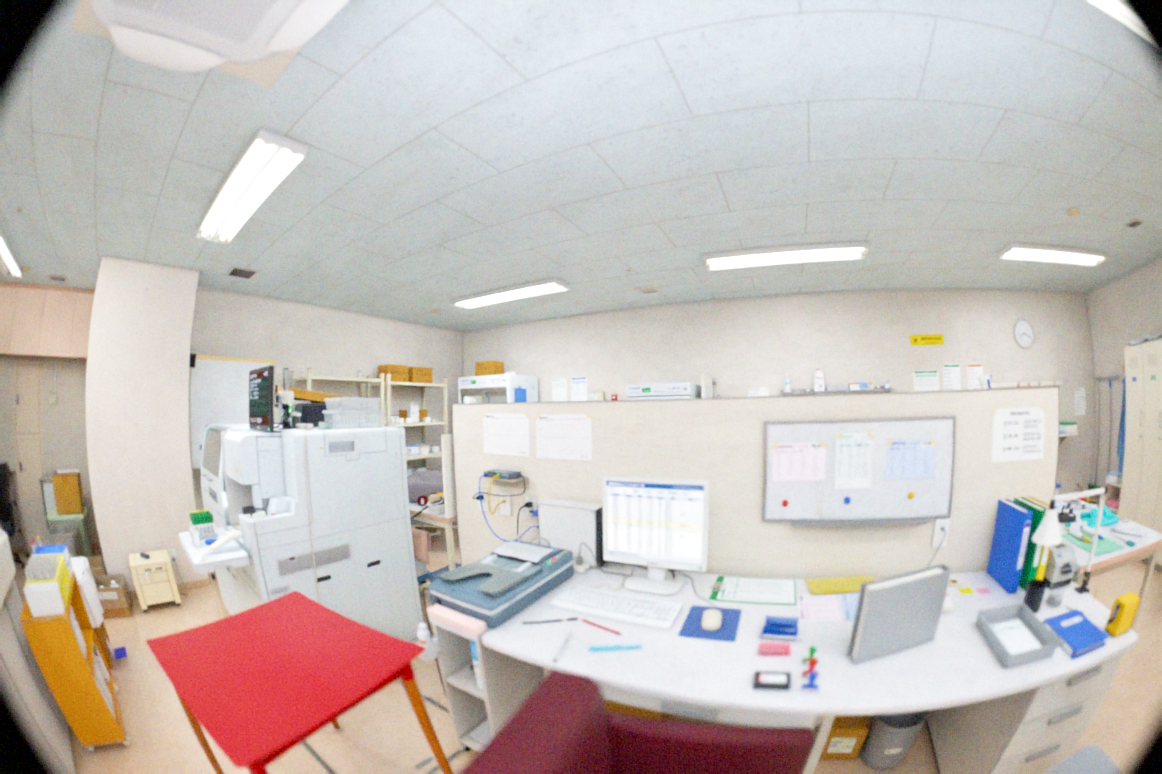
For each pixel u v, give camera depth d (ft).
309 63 2.629
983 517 3.483
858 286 11.080
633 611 4.058
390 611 6.104
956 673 1.887
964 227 5.825
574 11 2.666
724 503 5.152
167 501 6.118
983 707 1.909
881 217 6.345
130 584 4.571
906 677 2.132
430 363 17.067
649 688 2.773
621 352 15.325
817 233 7.590
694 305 14.100
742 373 13.320
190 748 1.985
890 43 2.320
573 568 5.399
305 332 11.679
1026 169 3.214
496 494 6.840
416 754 3.695
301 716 1.895
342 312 13.040
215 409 8.213
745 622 3.703
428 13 2.456
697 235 8.254
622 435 5.830
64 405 5.037
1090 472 6.638
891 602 2.546
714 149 5.026
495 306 14.329
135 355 5.504
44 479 3.641
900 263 8.609
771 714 2.341
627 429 5.798
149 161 2.767
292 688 2.185
